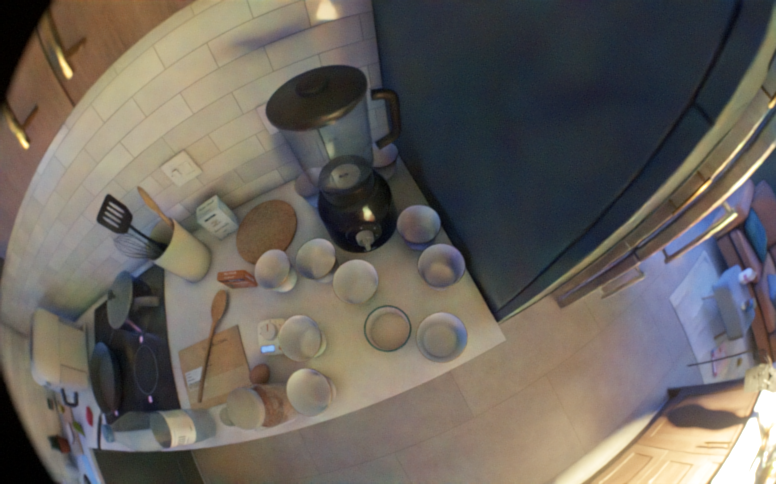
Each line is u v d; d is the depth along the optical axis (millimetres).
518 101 220
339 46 458
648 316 1336
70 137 185
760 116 184
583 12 109
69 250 324
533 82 190
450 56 282
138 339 481
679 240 1571
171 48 260
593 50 122
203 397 438
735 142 285
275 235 622
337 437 1130
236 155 549
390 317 535
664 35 71
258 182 654
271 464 1020
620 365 1223
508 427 1137
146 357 460
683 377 1100
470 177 390
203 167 516
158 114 342
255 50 375
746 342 1057
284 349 443
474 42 228
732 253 1222
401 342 512
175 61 287
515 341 1347
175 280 577
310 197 598
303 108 292
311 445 1100
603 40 110
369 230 524
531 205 276
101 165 301
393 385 479
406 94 481
